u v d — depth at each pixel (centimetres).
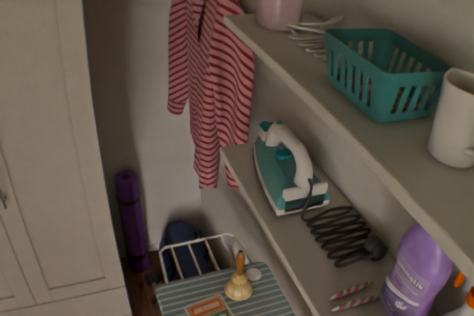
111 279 172.2
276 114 129.6
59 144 129.8
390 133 57.6
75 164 136.4
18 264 149.2
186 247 227.7
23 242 144.6
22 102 116.6
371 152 53.5
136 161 215.4
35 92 116.6
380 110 57.8
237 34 86.6
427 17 65.7
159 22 177.2
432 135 53.3
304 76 69.2
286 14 83.8
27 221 141.2
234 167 107.3
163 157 220.3
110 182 216.6
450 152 51.5
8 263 147.1
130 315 189.9
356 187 97.2
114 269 169.6
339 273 83.9
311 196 93.3
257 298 128.0
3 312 159.8
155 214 240.5
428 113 61.4
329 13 92.2
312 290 80.3
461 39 60.3
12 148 123.6
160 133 211.2
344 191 102.3
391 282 74.1
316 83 67.5
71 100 122.2
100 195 146.5
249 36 82.0
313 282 81.7
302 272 83.4
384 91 55.3
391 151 54.1
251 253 178.1
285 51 77.2
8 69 108.9
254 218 166.3
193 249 227.3
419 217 46.6
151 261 248.8
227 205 197.6
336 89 66.5
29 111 119.2
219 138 137.3
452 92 47.7
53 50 111.6
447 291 74.6
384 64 70.6
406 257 68.5
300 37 82.2
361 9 81.5
